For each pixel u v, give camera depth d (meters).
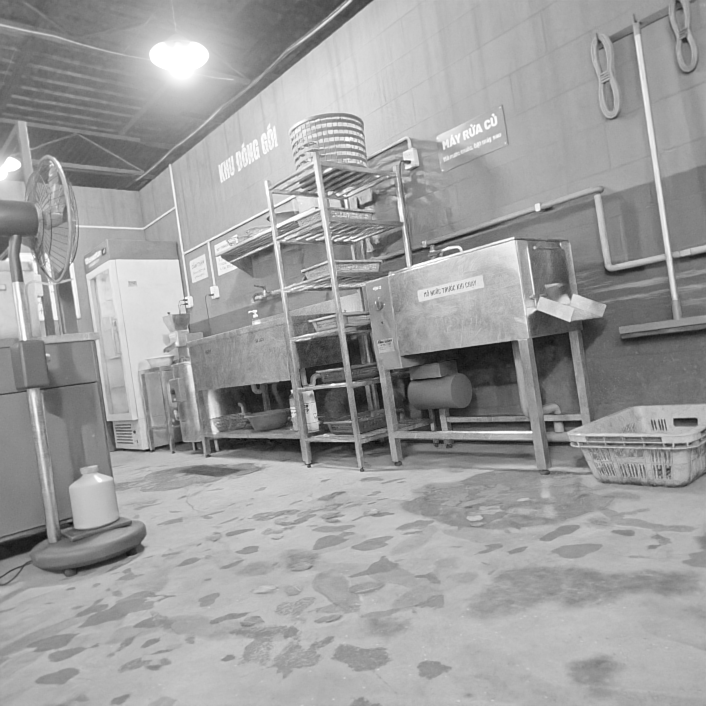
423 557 1.567
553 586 1.276
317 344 3.442
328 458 3.374
